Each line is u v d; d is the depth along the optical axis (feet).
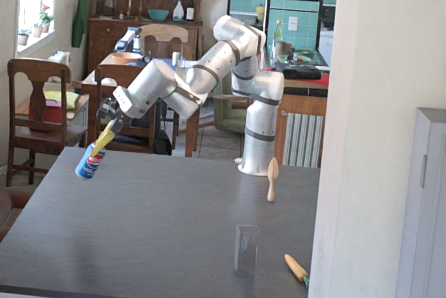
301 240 8.325
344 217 4.294
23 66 16.075
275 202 9.431
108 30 26.377
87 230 8.224
